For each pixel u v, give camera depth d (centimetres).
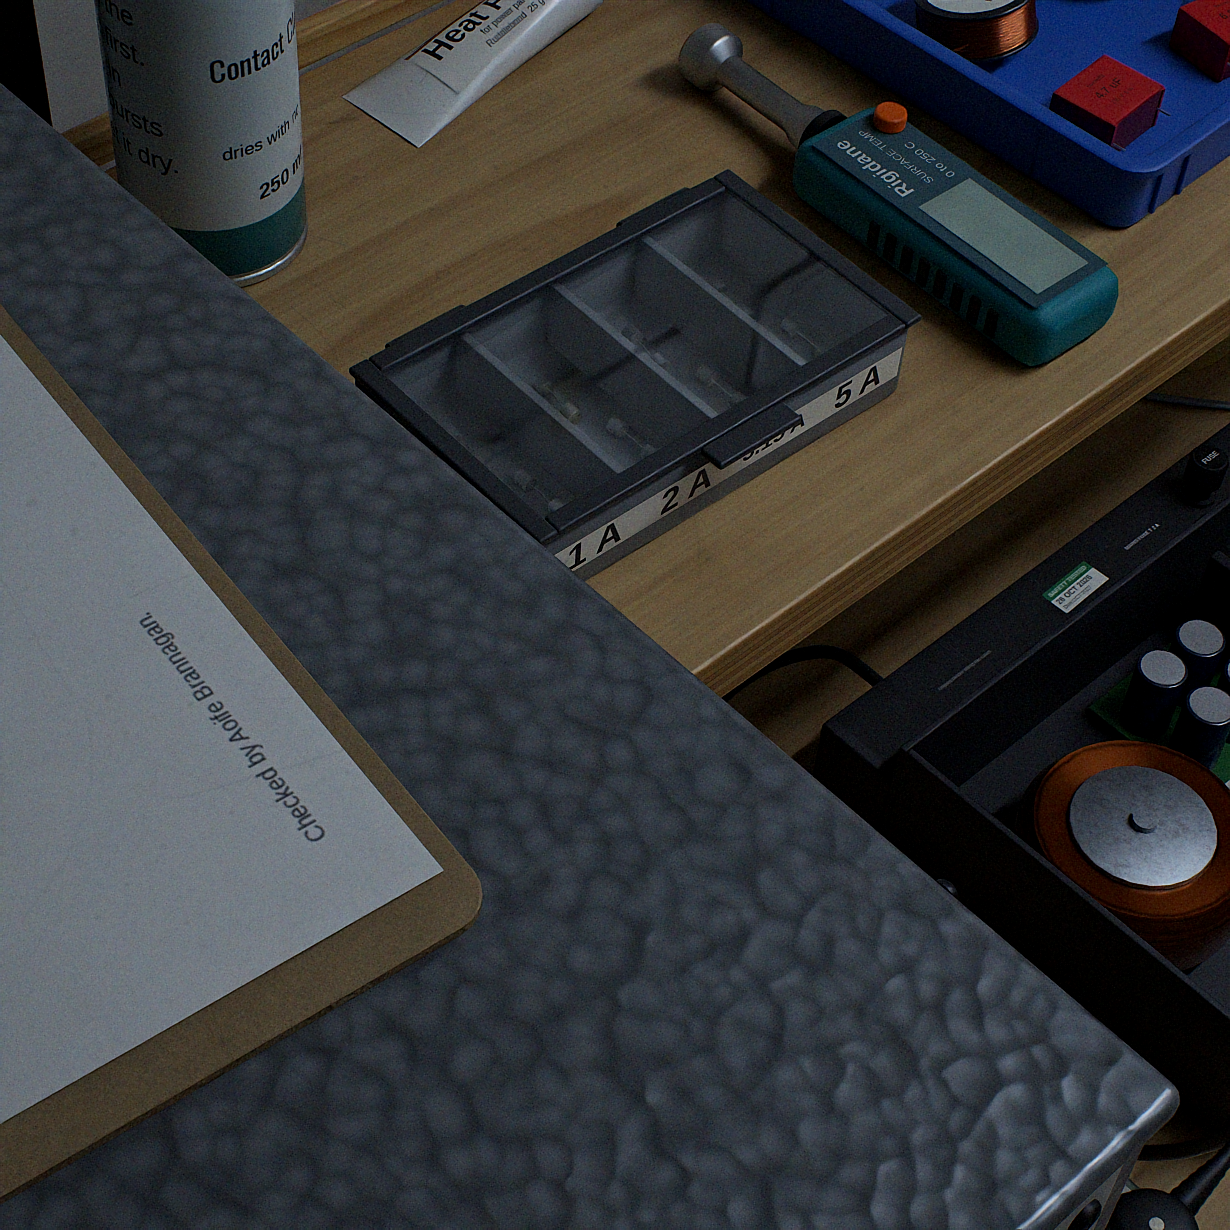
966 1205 35.7
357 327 75.0
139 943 37.5
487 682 41.7
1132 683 116.7
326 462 44.9
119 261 48.2
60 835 38.7
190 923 37.8
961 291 75.2
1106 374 75.5
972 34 83.2
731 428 68.3
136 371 46.2
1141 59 85.7
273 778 39.7
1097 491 132.3
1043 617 117.4
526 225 78.6
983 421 73.8
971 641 116.1
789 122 80.4
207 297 47.7
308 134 81.1
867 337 71.0
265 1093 36.3
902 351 72.8
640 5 86.8
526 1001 37.6
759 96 81.3
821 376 69.9
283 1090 36.3
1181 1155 97.4
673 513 69.5
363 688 41.4
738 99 83.6
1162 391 137.8
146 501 43.6
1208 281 78.6
